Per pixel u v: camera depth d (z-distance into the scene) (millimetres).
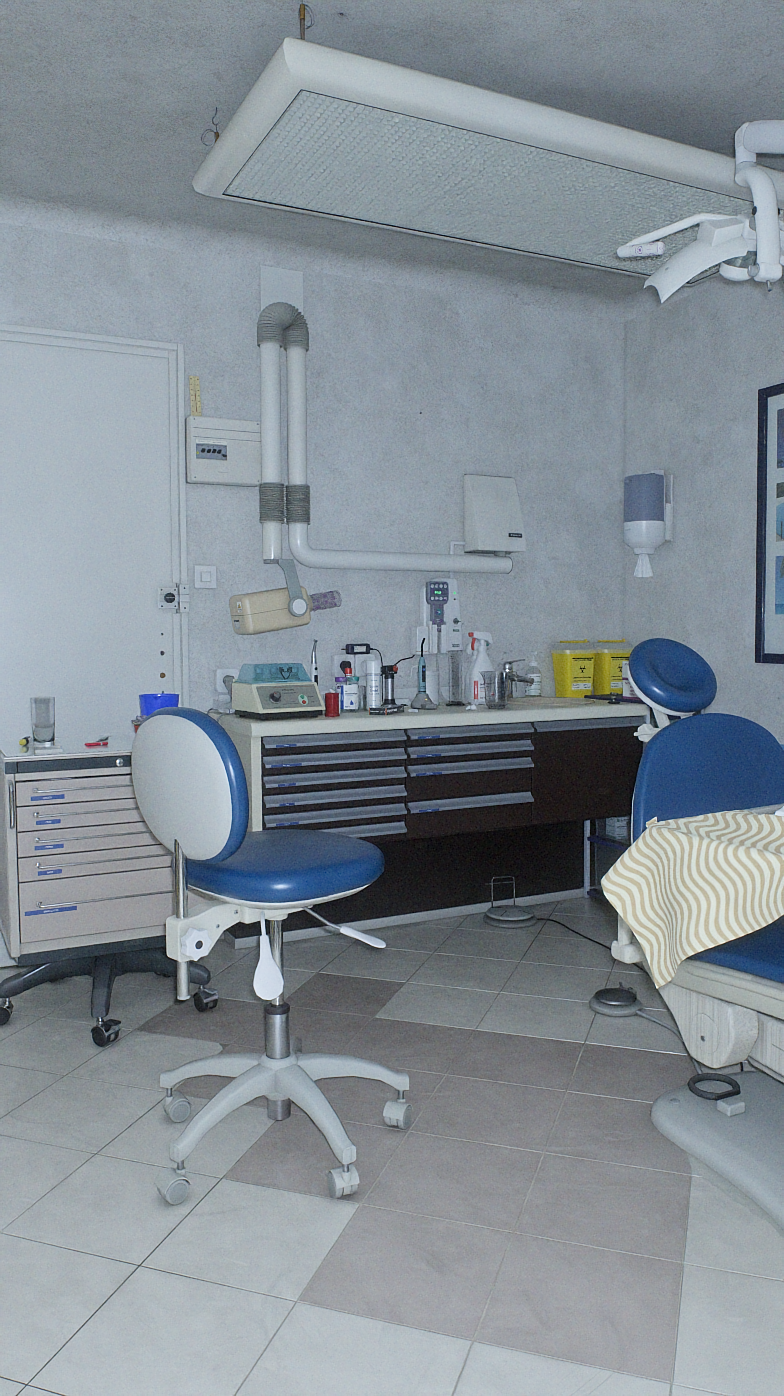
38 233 3227
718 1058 2045
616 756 3735
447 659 3977
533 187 2608
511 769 3533
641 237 2160
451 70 2449
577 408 4190
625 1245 1799
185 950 1933
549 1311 1624
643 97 2576
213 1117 2000
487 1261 1757
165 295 3417
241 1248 1797
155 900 2805
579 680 4111
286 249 3573
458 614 3942
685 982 2066
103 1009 2684
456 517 3962
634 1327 1583
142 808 2049
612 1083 2448
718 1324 1587
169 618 3481
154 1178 2031
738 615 3753
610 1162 2083
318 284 3659
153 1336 1569
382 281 3770
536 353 4088
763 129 2007
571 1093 2397
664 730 2263
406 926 3759
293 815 3172
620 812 3757
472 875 3921
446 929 3720
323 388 3688
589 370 4208
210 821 1875
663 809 2207
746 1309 1622
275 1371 1493
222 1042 2708
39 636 3295
